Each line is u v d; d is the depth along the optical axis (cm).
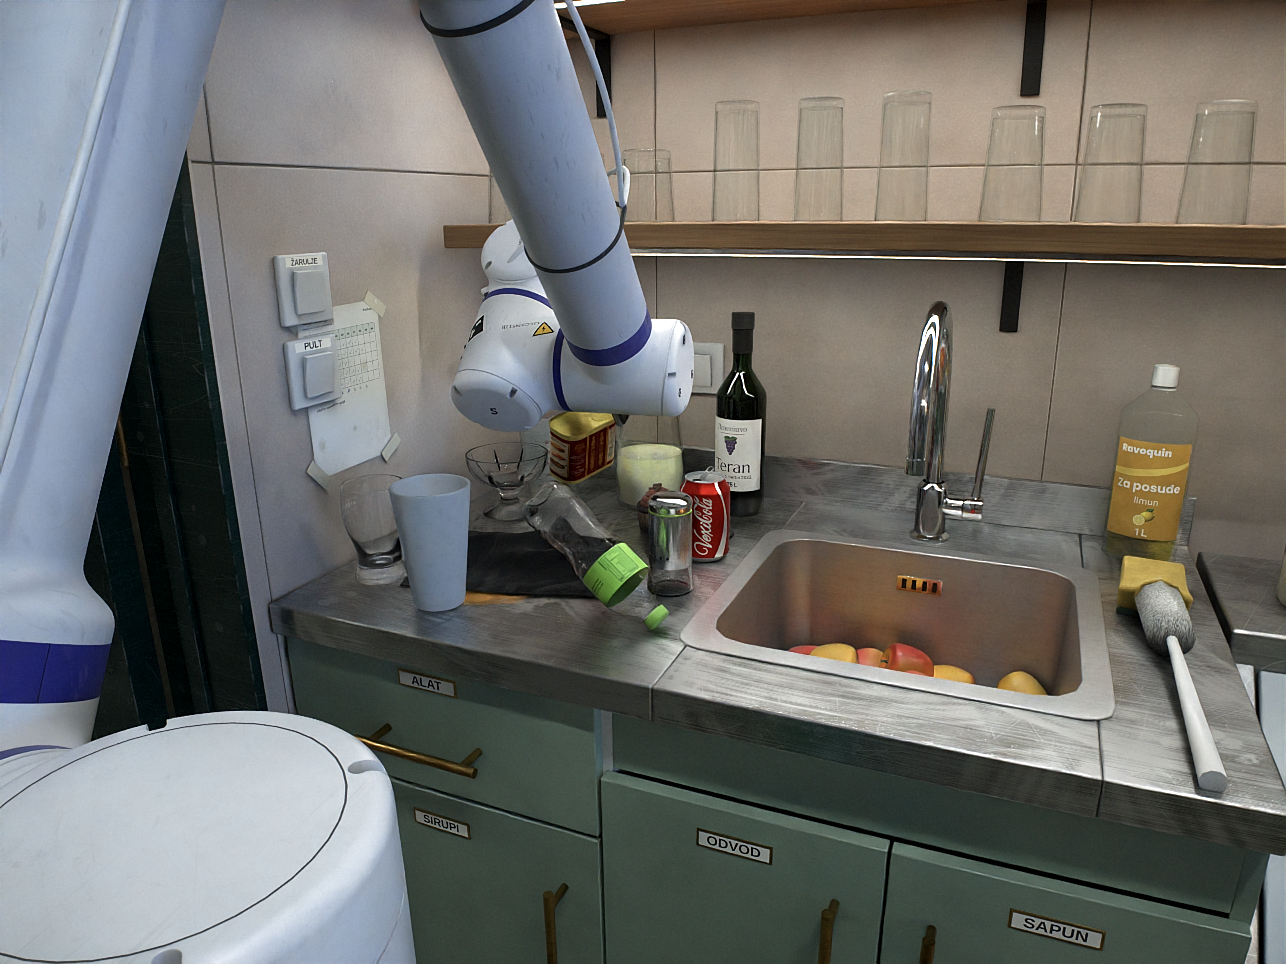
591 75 137.5
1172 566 102.5
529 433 158.9
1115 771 71.4
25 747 35.9
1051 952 78.4
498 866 104.1
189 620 105.4
